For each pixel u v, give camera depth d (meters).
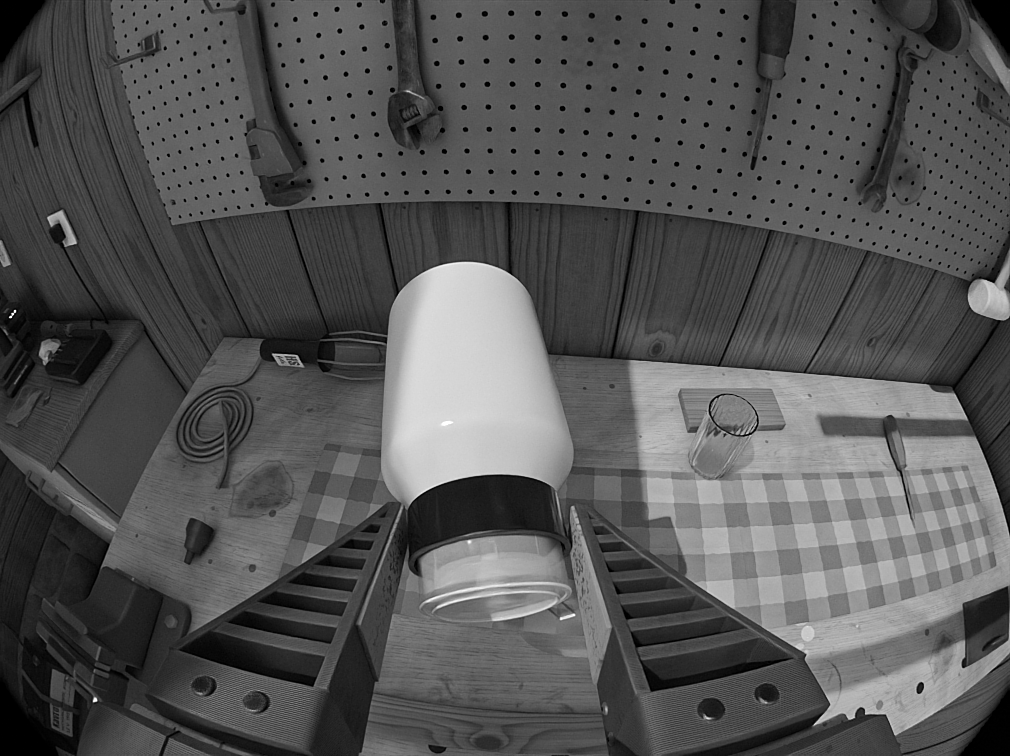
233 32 0.330
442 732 0.324
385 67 0.375
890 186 0.372
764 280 0.539
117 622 0.304
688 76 0.350
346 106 0.408
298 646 0.063
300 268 0.615
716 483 0.519
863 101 0.312
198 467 0.541
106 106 0.390
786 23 0.259
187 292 0.669
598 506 0.508
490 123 0.417
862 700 0.294
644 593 0.081
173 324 0.737
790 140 0.373
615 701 0.065
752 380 0.638
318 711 0.051
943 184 0.340
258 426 0.595
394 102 0.383
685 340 0.638
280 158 0.421
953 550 0.389
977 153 0.284
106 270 0.637
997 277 0.374
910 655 0.311
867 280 0.501
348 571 0.087
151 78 0.355
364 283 0.627
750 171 0.411
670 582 0.086
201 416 0.606
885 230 0.416
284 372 0.670
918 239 0.408
